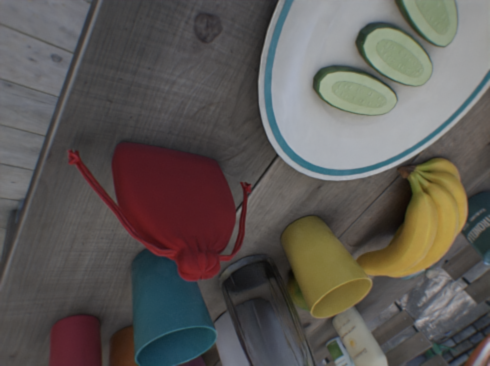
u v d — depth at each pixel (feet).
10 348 1.281
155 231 0.703
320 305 1.316
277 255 1.507
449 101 1.144
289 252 1.334
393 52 0.919
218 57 0.809
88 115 0.792
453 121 1.187
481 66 1.075
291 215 1.342
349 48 0.900
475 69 1.081
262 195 1.201
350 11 0.829
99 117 0.804
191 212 0.771
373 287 2.197
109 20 0.677
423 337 4.008
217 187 0.884
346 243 1.660
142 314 1.004
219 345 1.643
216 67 0.824
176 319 0.964
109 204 0.726
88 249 1.079
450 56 1.044
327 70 0.896
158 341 1.128
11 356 1.317
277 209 1.285
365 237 1.689
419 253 1.294
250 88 0.896
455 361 18.215
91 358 1.194
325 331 2.451
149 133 0.880
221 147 0.994
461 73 1.088
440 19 0.900
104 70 0.737
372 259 1.518
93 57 0.712
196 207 0.789
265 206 1.247
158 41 0.737
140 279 1.092
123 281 1.250
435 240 1.344
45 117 3.190
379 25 0.855
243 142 1.011
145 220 0.710
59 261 1.070
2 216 3.736
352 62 0.934
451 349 17.530
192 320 0.977
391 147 1.196
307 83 0.919
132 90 0.789
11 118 3.088
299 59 0.851
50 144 0.807
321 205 1.369
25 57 2.808
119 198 0.765
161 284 1.052
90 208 0.974
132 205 0.726
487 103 1.306
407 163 1.386
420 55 0.961
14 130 3.170
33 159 3.426
